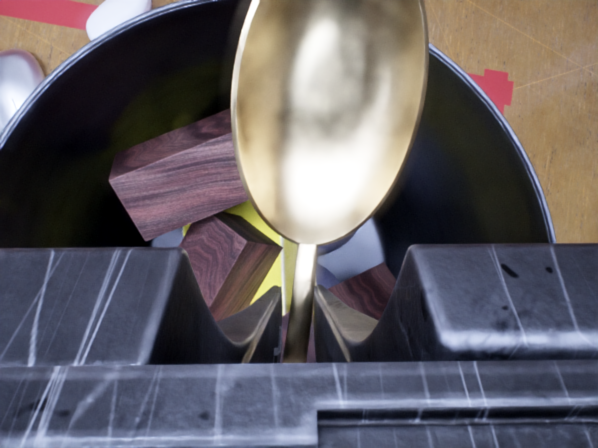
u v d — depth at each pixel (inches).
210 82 13.68
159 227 12.81
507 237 12.15
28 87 17.66
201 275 13.32
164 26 10.79
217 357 2.13
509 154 11.10
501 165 11.56
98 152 12.98
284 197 5.63
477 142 11.91
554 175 20.24
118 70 11.30
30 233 11.61
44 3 18.69
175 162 12.04
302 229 5.61
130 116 13.02
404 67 5.11
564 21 20.46
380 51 5.23
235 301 13.98
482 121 11.31
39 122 10.50
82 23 18.79
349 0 5.05
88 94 11.22
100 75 11.03
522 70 20.25
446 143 12.88
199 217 12.94
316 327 5.30
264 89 5.26
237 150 5.12
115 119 12.61
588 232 20.30
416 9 4.73
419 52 4.90
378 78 5.36
